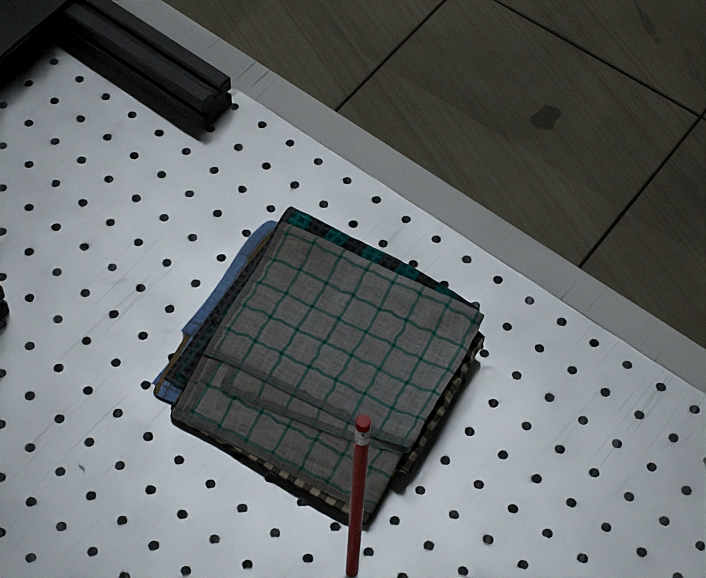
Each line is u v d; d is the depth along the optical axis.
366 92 2.098
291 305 0.944
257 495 0.908
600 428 0.938
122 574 0.882
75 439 0.925
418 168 1.042
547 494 0.914
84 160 1.040
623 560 0.893
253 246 0.997
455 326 0.932
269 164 1.039
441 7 2.184
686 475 0.923
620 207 2.008
